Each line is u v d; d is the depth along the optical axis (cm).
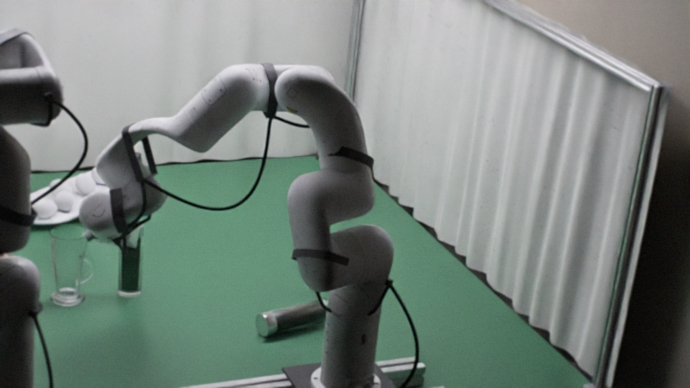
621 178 248.3
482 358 264.9
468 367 261.0
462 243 308.1
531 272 280.1
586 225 261.0
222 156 349.5
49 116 201.3
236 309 274.2
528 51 275.0
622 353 264.3
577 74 260.8
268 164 349.8
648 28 249.3
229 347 259.5
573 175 264.3
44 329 258.9
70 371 245.5
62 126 328.6
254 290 282.8
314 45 346.8
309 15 342.8
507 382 257.0
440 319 278.6
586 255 262.7
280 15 340.3
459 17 301.8
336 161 225.8
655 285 252.9
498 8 278.4
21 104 198.7
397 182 336.5
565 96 264.6
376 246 227.4
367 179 227.4
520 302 283.8
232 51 338.8
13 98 197.8
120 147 235.7
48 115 201.3
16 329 205.7
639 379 259.6
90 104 330.6
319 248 221.3
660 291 251.6
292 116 352.0
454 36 304.4
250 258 296.9
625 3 255.3
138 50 329.1
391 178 337.2
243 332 265.6
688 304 244.0
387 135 339.5
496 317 281.7
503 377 258.6
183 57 335.0
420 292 289.3
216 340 261.5
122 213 233.5
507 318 281.8
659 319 252.4
